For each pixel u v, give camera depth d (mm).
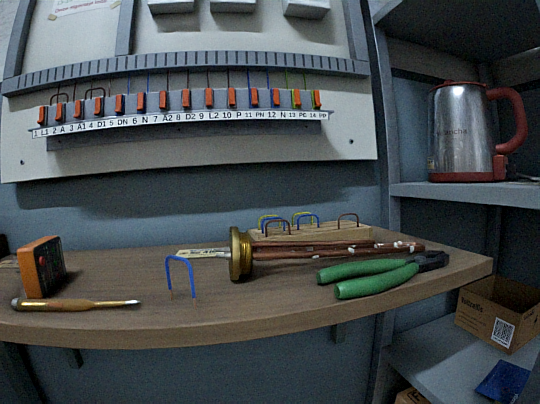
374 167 551
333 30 469
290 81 458
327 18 465
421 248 332
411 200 580
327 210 534
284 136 463
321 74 468
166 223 469
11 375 339
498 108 610
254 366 526
